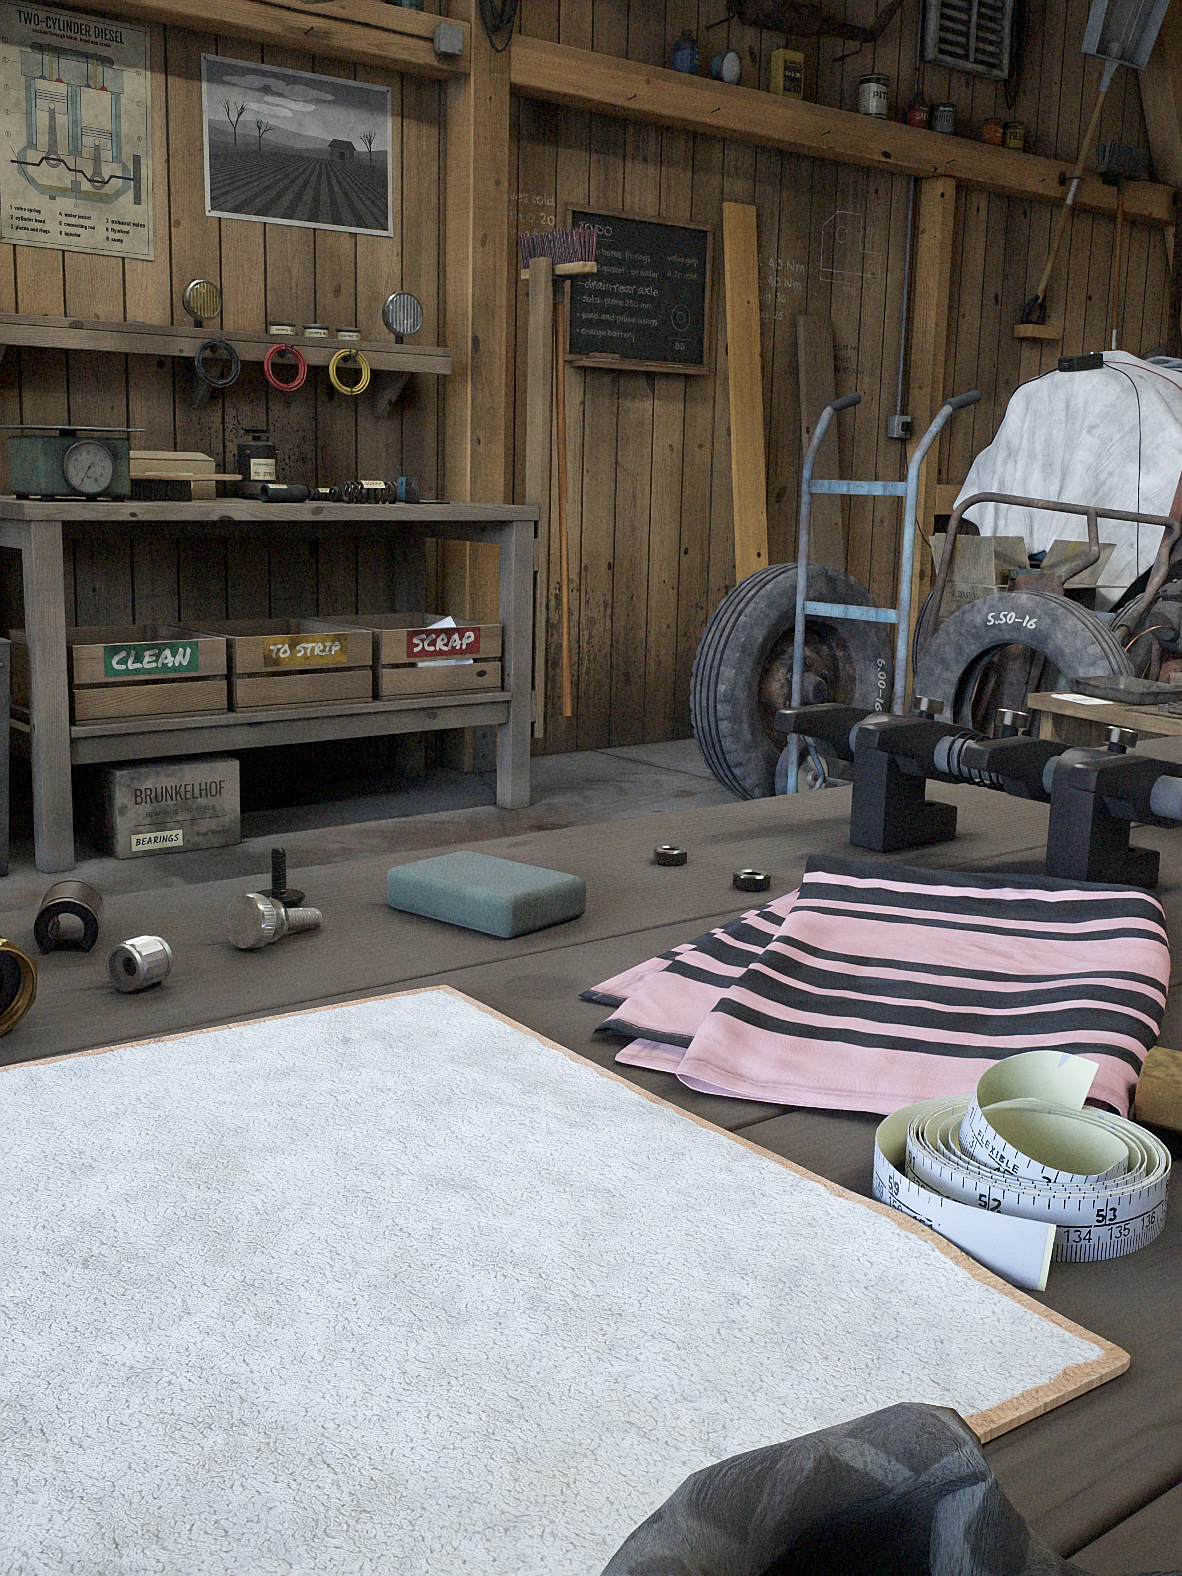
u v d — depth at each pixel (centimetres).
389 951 54.8
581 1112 40.3
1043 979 50.3
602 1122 39.7
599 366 524.3
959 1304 31.8
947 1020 46.7
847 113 565.8
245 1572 23.3
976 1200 34.7
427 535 478.4
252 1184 35.8
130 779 386.1
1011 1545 20.4
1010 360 666.0
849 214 593.7
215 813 400.8
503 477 498.3
